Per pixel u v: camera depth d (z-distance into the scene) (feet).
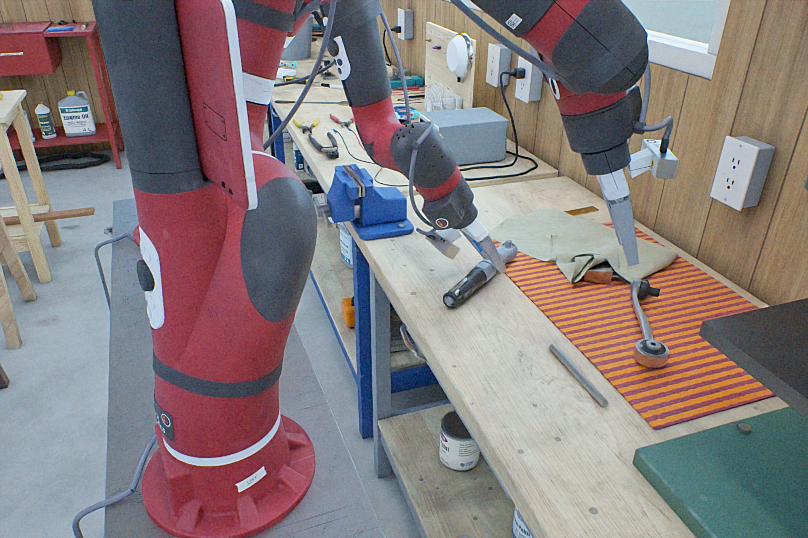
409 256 4.357
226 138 1.596
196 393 2.101
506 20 1.977
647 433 2.873
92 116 13.970
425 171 3.500
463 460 5.378
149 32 1.614
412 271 4.173
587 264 4.034
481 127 5.784
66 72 14.291
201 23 1.510
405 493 5.499
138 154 1.782
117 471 2.576
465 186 3.687
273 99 8.078
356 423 7.102
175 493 2.292
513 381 3.191
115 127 14.549
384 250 4.433
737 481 2.514
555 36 1.972
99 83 13.229
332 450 2.681
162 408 2.214
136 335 3.409
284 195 2.075
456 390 3.145
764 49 3.594
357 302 6.008
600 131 2.510
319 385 3.051
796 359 2.131
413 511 5.324
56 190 13.057
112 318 3.551
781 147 3.589
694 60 4.139
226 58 1.469
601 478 2.643
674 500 2.472
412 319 3.688
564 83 2.214
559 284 4.014
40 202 10.434
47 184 13.345
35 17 13.607
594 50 1.985
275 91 8.413
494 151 5.950
